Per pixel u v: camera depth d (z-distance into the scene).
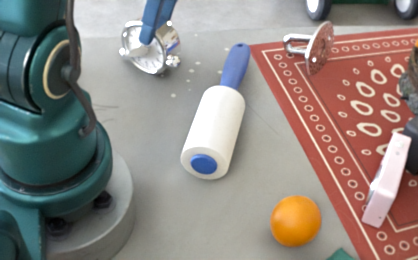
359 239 0.519
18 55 0.338
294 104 0.659
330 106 0.659
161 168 0.577
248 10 2.174
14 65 0.340
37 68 0.343
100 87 0.668
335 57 0.734
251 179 0.571
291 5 2.222
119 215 0.474
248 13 2.158
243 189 0.560
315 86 0.686
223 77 0.642
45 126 0.381
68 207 0.430
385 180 0.500
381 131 0.631
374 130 0.632
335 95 0.675
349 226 0.530
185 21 2.095
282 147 0.606
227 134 0.555
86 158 0.431
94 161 0.445
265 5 2.210
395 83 0.700
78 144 0.412
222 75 0.648
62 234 0.452
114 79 0.680
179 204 0.543
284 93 0.673
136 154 0.590
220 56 0.723
